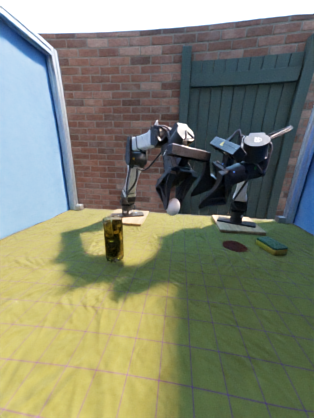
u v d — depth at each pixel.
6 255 0.591
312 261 0.602
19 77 0.753
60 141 0.990
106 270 0.519
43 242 0.681
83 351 0.305
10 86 0.717
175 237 0.754
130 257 0.591
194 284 0.469
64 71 1.796
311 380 0.280
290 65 1.511
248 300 0.421
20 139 0.762
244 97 1.614
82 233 0.769
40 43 0.804
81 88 1.819
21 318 0.366
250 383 0.271
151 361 0.292
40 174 0.868
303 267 0.565
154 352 0.304
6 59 0.702
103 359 0.294
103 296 0.421
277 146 1.692
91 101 1.840
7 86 0.707
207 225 0.904
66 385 0.264
